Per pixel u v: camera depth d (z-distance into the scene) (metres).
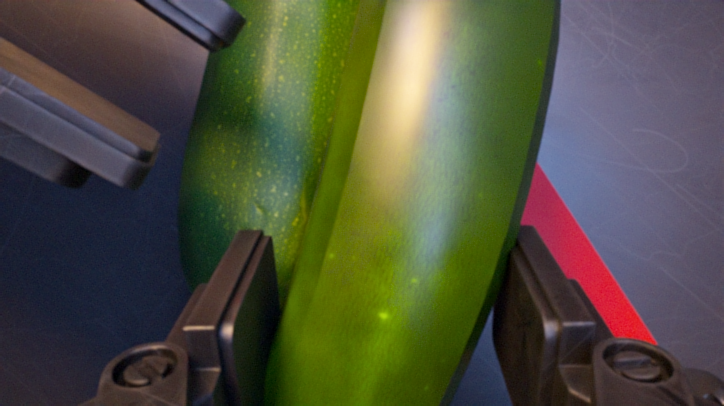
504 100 0.102
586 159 0.188
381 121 0.102
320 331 0.103
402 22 0.105
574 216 0.189
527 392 0.099
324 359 0.102
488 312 0.111
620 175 0.188
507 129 0.103
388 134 0.101
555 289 0.093
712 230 0.189
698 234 0.189
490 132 0.101
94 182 0.188
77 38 0.187
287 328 0.110
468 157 0.100
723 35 0.188
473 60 0.101
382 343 0.100
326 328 0.102
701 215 0.189
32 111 0.083
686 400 0.072
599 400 0.072
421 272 0.099
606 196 0.189
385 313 0.099
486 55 0.102
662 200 0.189
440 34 0.102
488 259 0.103
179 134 0.187
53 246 0.188
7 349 0.189
